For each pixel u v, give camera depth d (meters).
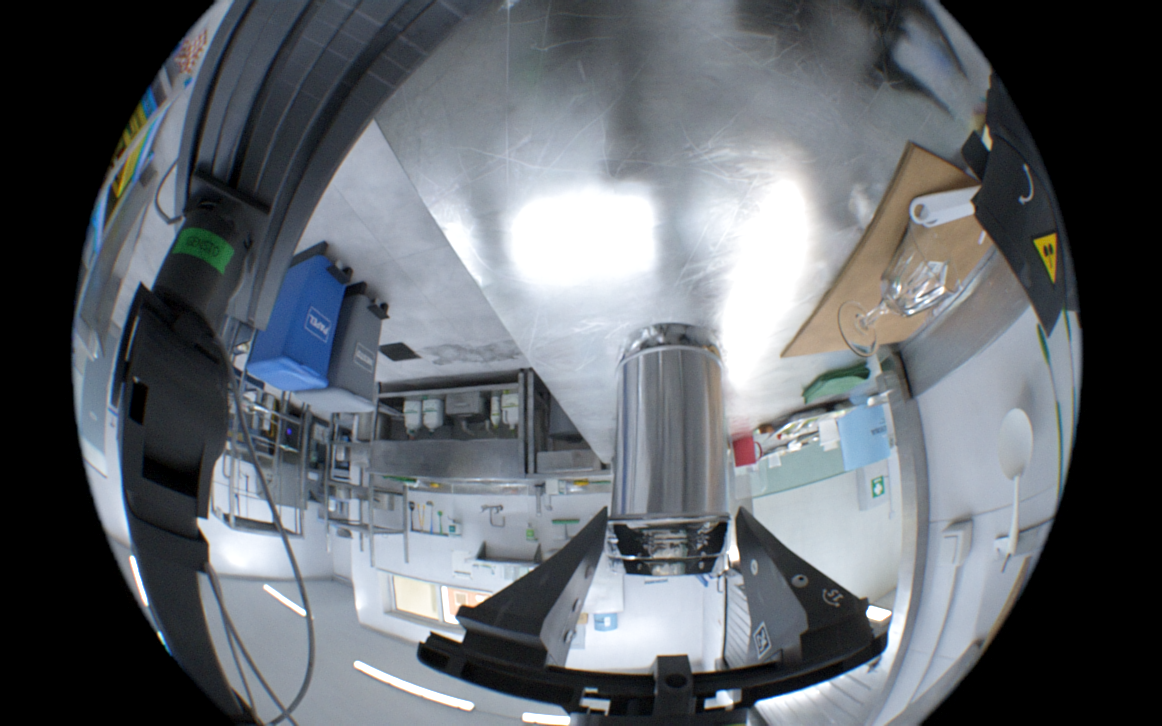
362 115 0.089
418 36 0.065
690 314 0.324
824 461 2.649
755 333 0.366
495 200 0.191
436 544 2.908
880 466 2.319
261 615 1.484
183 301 0.069
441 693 1.552
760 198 0.187
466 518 2.994
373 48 0.067
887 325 0.344
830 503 2.462
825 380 0.536
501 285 0.270
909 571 0.285
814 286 0.277
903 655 0.168
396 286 1.675
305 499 3.455
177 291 0.064
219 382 0.087
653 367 0.170
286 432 3.400
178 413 0.055
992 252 0.151
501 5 0.081
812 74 0.096
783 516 2.537
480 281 0.263
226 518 0.891
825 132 0.129
